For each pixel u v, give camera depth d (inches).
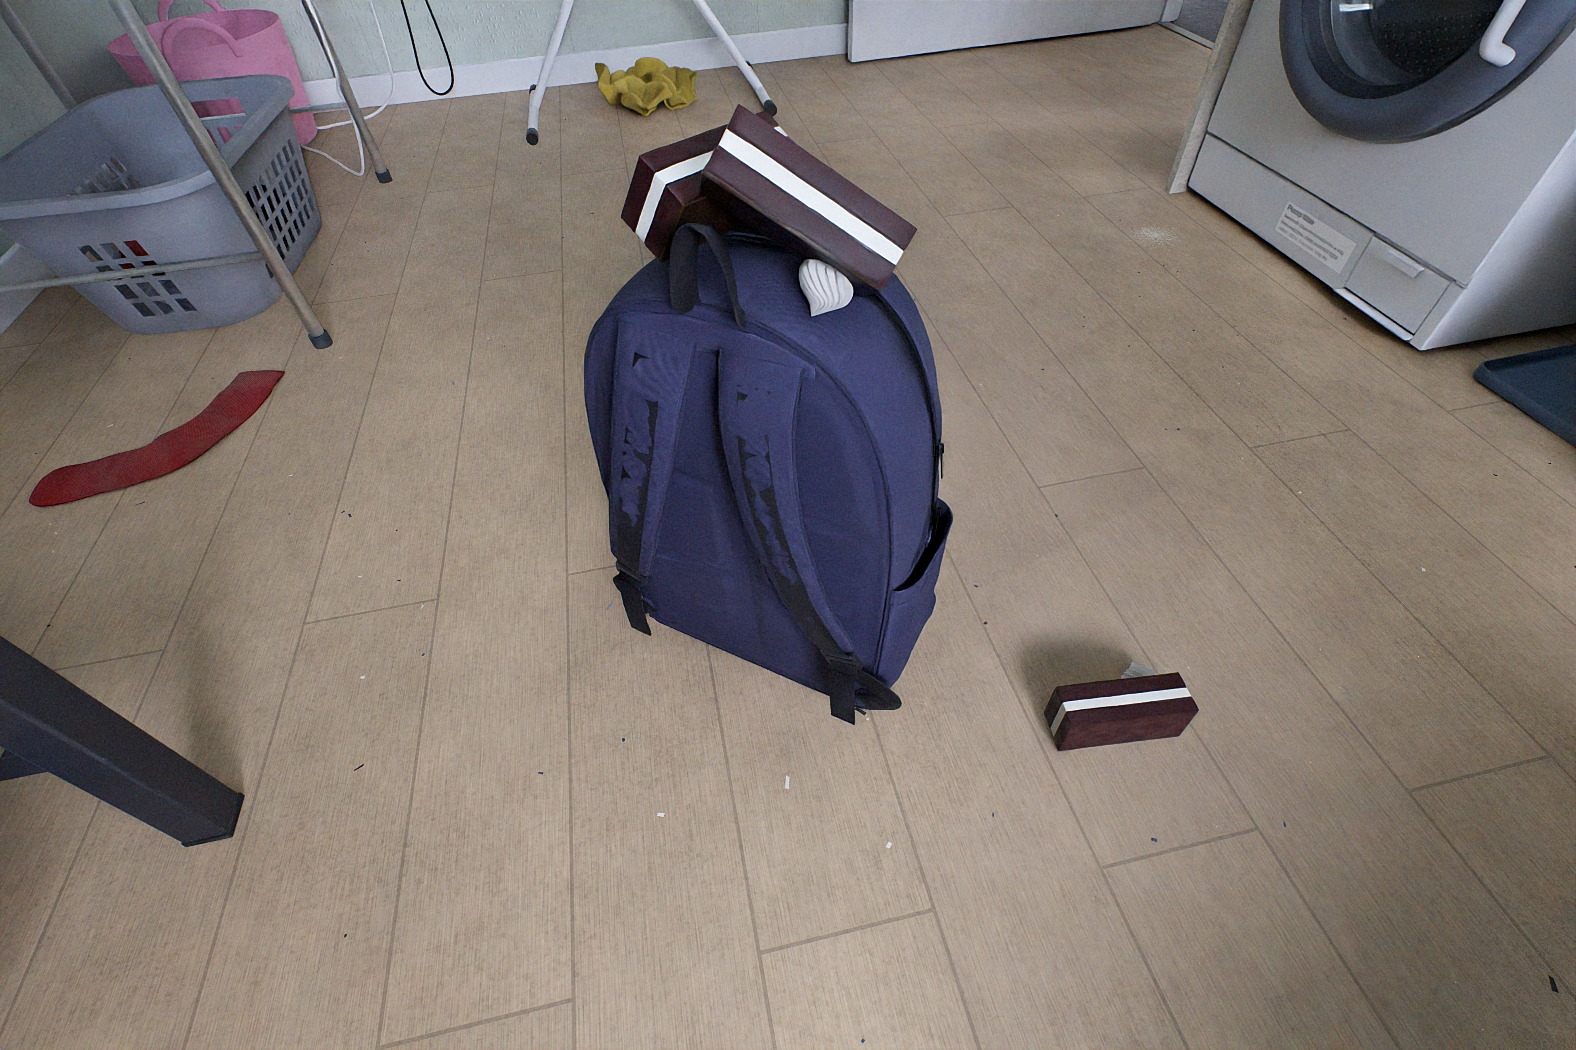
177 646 32.25
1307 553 33.17
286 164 54.18
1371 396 40.33
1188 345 44.21
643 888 24.72
